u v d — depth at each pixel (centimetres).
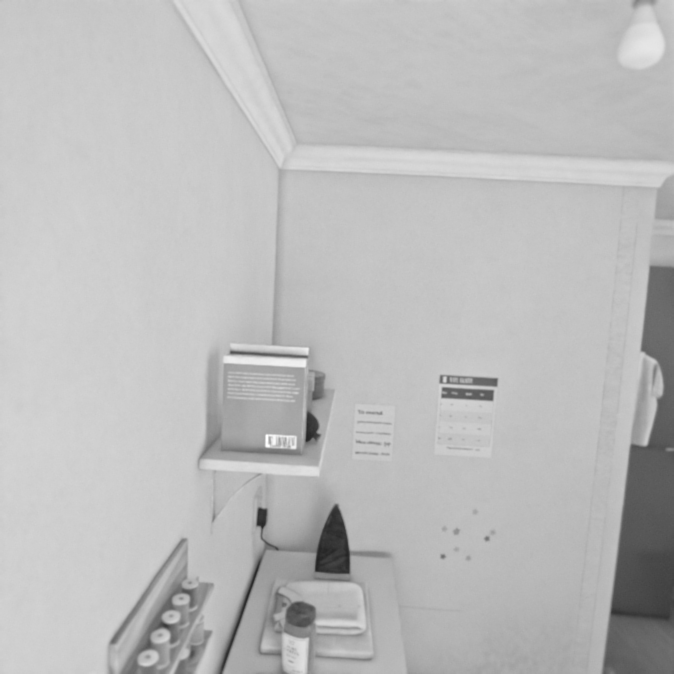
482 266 186.4
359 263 188.2
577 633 198.2
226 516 132.6
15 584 47.4
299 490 197.3
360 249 187.7
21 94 44.5
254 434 109.9
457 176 183.2
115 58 60.8
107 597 66.6
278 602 154.8
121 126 63.4
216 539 123.3
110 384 64.6
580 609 197.2
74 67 52.3
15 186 44.5
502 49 102.1
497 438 192.2
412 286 188.2
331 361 192.1
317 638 141.2
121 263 65.8
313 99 135.8
